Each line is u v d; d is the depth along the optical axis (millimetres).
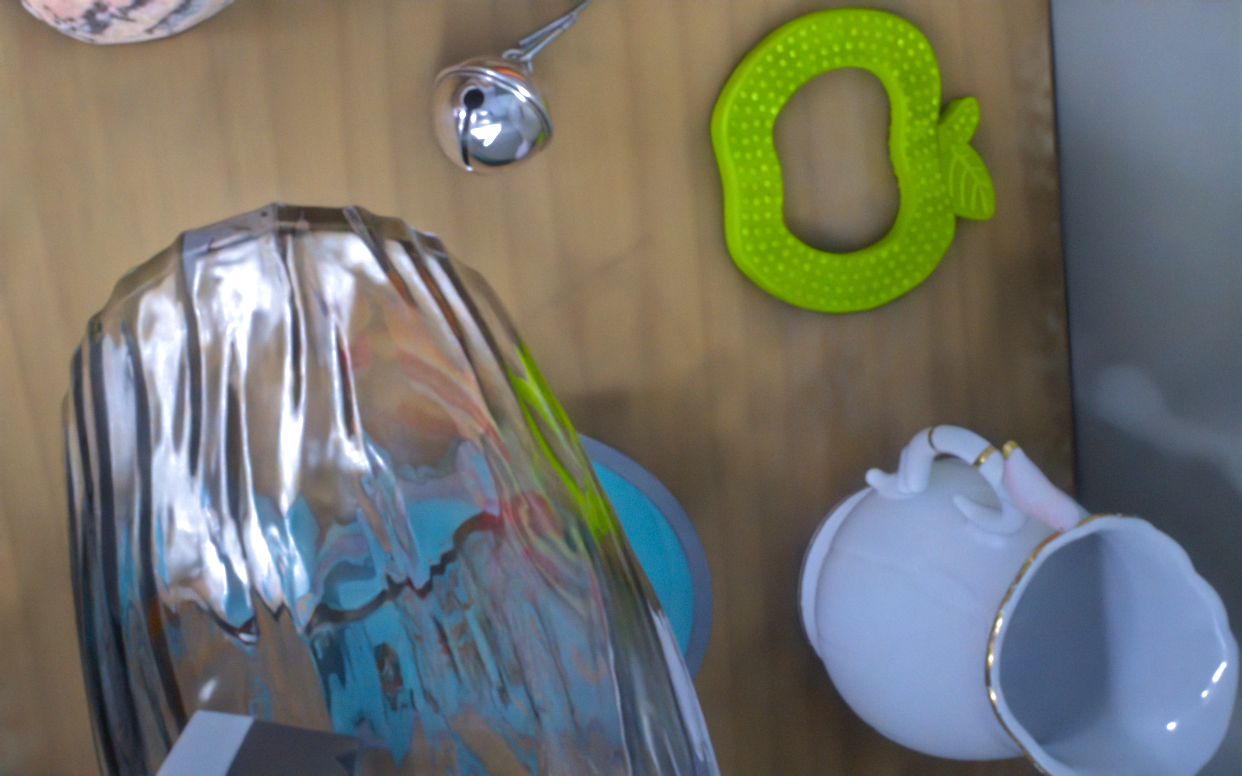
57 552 460
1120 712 528
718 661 559
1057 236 605
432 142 496
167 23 429
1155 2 560
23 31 442
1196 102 554
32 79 444
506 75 471
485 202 505
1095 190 595
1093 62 586
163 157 462
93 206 455
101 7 425
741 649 563
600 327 527
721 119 529
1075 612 570
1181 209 566
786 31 536
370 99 486
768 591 565
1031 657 578
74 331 456
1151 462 595
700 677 557
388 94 488
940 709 514
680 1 528
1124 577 537
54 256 451
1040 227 602
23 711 460
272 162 475
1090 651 559
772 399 558
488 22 500
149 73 458
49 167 449
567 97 514
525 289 514
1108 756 513
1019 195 596
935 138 565
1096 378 609
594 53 516
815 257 549
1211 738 516
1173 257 572
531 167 511
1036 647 579
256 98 471
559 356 522
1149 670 529
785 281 545
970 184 576
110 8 424
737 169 532
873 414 577
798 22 538
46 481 456
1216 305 561
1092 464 618
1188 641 519
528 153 479
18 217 446
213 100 466
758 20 541
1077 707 546
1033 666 576
